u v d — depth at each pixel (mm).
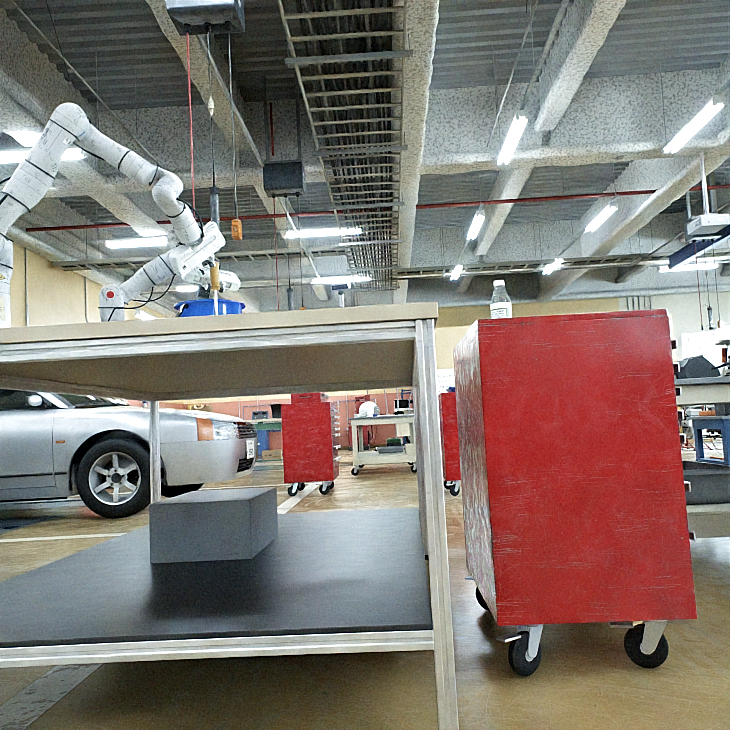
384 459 8693
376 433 19043
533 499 1655
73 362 1823
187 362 1969
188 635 1360
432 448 1368
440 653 1329
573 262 13736
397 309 1375
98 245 12359
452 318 19225
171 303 18365
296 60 5649
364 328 1386
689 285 18923
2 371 1954
